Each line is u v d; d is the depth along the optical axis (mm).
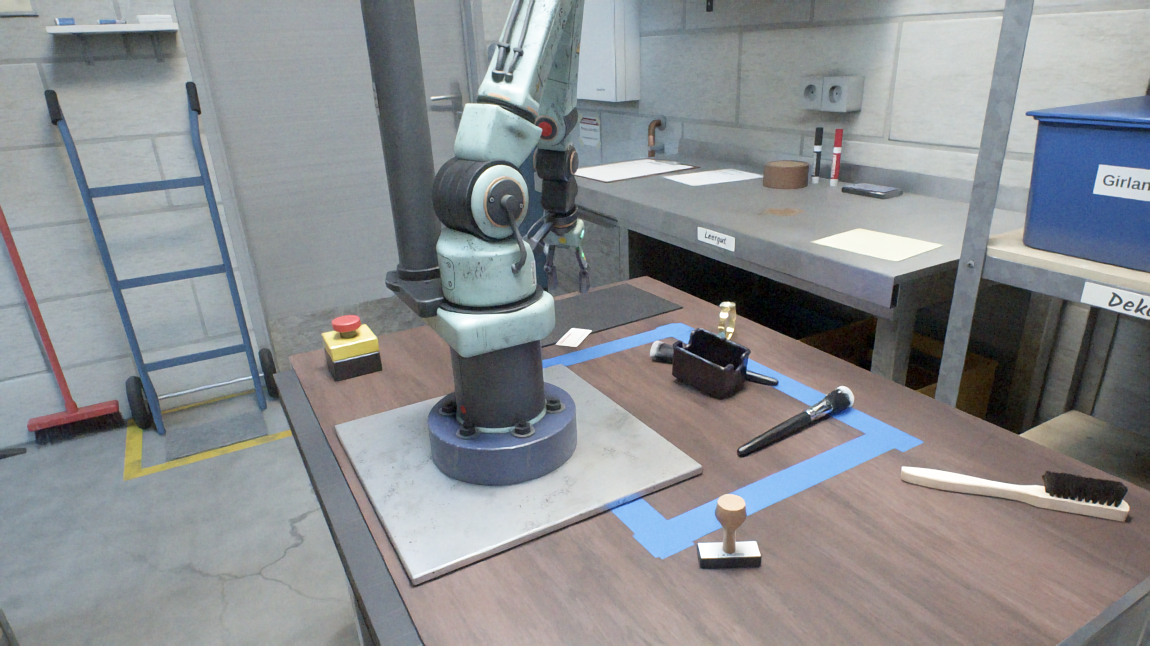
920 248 1136
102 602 1740
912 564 625
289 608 1696
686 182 1741
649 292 1332
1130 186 822
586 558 650
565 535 682
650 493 740
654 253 1767
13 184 2237
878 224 1293
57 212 2318
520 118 678
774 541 661
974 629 555
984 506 697
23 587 1801
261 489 2170
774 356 1044
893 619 568
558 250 2027
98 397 2557
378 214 2926
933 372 1512
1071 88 1223
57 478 2274
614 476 752
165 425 2578
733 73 1934
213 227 2561
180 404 2705
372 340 1030
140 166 2391
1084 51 1192
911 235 1214
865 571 620
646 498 732
